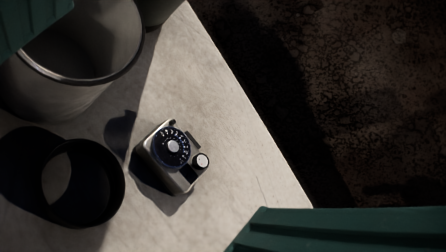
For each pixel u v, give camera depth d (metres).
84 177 0.256
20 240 0.213
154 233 0.275
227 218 0.321
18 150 0.232
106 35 0.258
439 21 0.699
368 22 0.795
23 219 0.219
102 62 0.270
